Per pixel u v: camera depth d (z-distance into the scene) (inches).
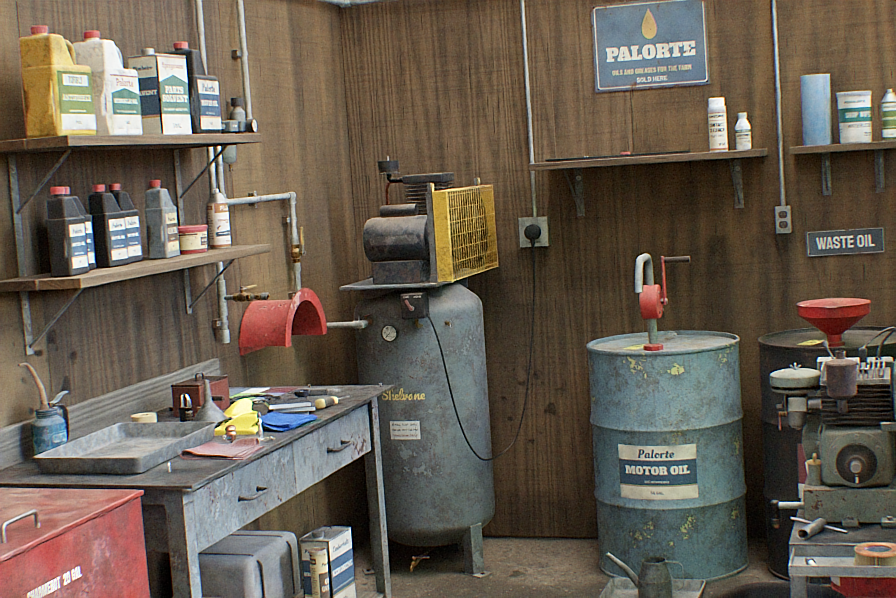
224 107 195.83
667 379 203.52
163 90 165.28
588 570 217.04
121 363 168.00
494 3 229.12
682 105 221.88
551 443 234.62
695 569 206.30
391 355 213.83
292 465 157.09
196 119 172.51
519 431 236.07
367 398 173.15
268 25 210.33
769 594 153.26
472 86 231.80
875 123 213.39
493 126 231.50
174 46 172.57
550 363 233.12
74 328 158.71
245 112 199.62
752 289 221.82
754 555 218.70
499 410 236.71
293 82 218.37
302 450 159.82
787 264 219.75
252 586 171.04
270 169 209.45
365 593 183.82
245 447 145.02
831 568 127.97
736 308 222.92
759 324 222.11
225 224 179.23
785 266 219.88
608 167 226.54
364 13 235.99
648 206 225.31
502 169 231.86
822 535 136.63
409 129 235.91
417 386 213.38
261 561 173.95
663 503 205.52
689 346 210.66
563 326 231.75
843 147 206.15
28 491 130.49
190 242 172.09
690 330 225.52
